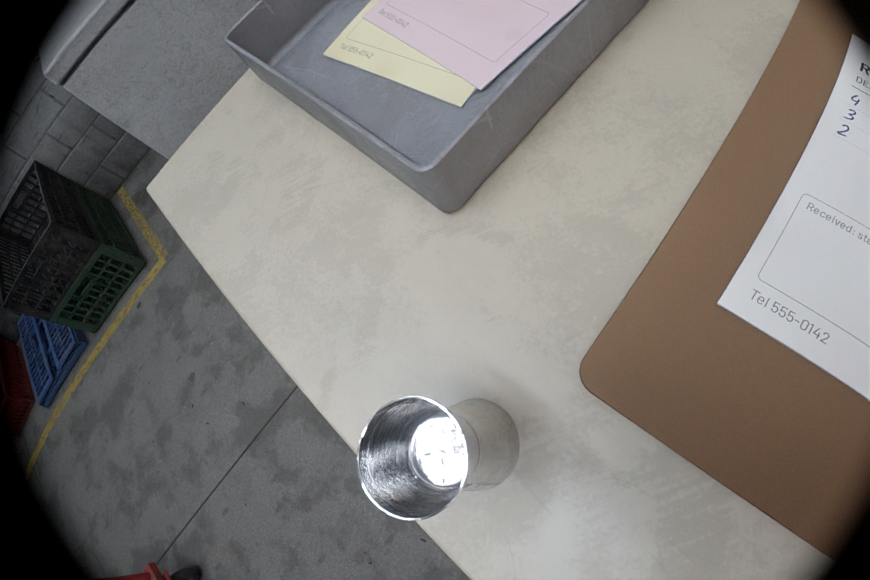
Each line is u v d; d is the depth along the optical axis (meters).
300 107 0.313
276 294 0.268
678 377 0.182
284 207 0.291
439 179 0.213
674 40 0.243
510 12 0.279
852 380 0.157
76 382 1.596
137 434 1.401
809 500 0.150
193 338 1.458
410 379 0.223
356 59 0.312
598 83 0.248
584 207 0.225
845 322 0.165
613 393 0.188
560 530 0.179
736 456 0.165
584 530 0.176
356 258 0.258
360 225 0.266
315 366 0.242
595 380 0.193
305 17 0.344
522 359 0.209
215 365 1.388
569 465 0.187
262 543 1.134
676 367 0.184
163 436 1.362
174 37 0.952
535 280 0.220
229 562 1.143
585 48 0.235
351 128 0.233
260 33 0.325
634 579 0.163
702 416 0.174
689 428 0.174
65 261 1.396
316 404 0.234
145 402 1.436
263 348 1.350
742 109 0.216
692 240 0.200
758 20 0.231
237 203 0.307
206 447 1.294
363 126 0.288
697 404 0.176
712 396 0.175
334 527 1.092
